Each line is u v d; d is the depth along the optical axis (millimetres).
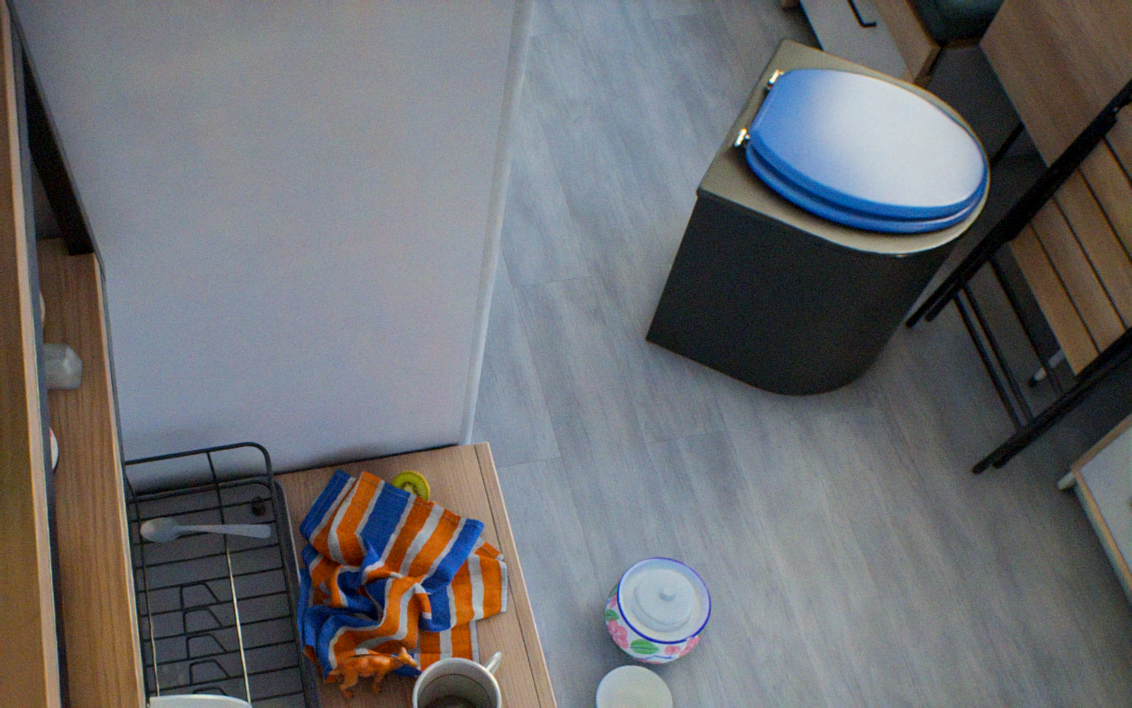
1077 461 2191
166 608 1180
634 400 2377
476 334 1127
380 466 1252
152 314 962
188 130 786
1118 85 1933
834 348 2222
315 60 752
